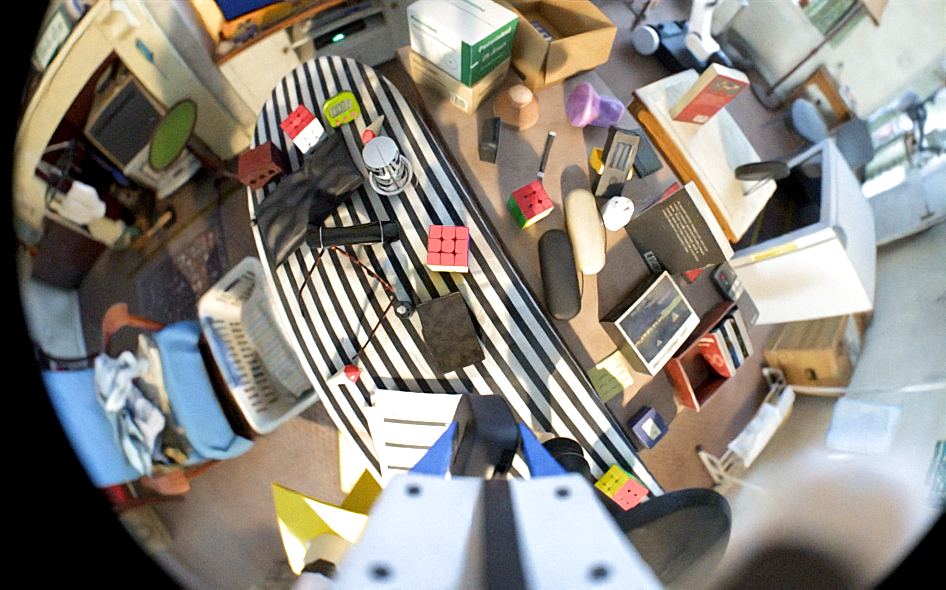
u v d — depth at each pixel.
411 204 0.453
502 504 0.068
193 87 0.665
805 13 1.565
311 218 0.379
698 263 0.422
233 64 0.783
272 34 0.829
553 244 0.496
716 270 0.566
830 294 0.657
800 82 1.998
